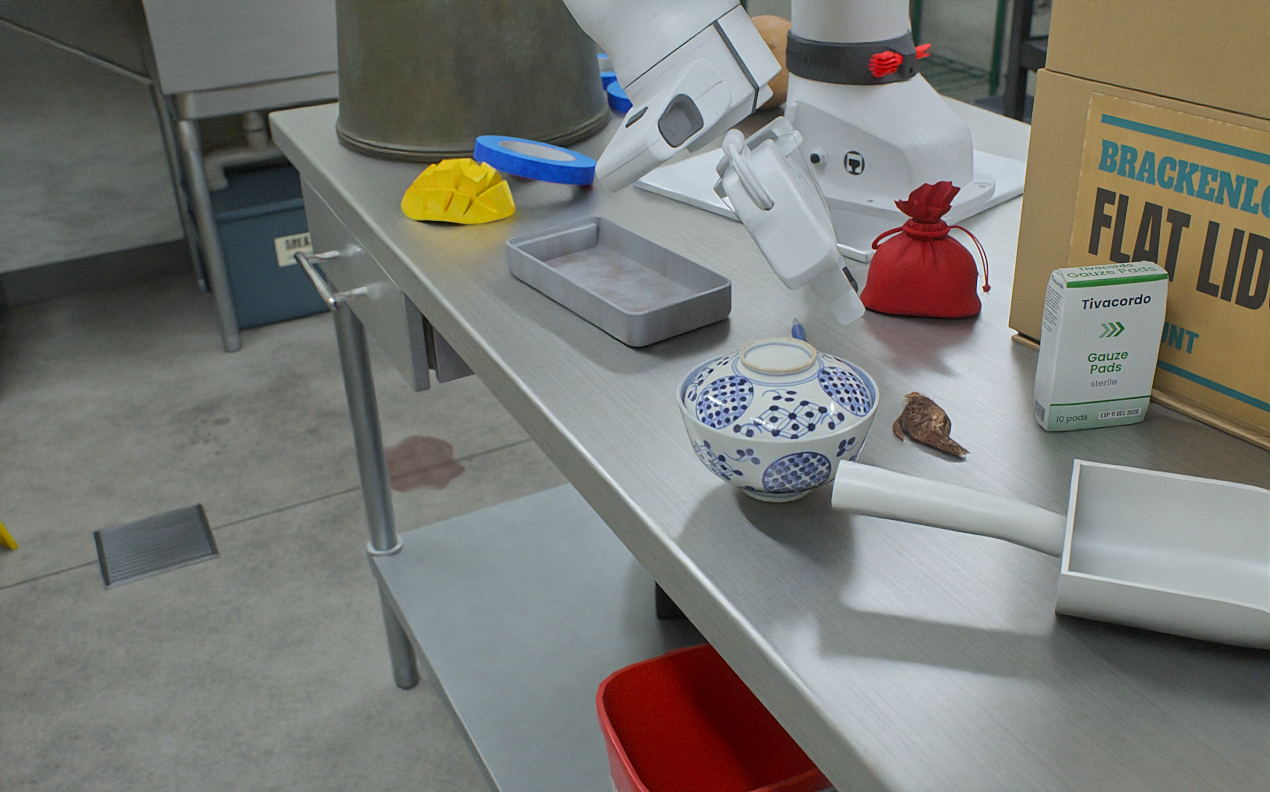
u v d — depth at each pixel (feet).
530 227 3.824
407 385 9.343
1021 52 8.985
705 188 3.996
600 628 5.437
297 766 5.912
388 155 4.456
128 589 7.189
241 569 7.330
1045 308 2.576
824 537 2.325
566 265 3.509
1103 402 2.620
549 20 4.391
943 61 13.618
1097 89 2.622
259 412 9.035
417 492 8.019
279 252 10.123
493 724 4.930
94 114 10.561
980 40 13.326
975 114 4.768
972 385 2.837
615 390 2.866
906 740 1.857
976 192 3.798
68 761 5.985
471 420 8.838
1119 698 1.923
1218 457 2.533
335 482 8.156
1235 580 2.113
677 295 3.302
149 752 6.022
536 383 2.908
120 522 7.811
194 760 5.966
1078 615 2.033
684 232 3.747
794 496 2.432
